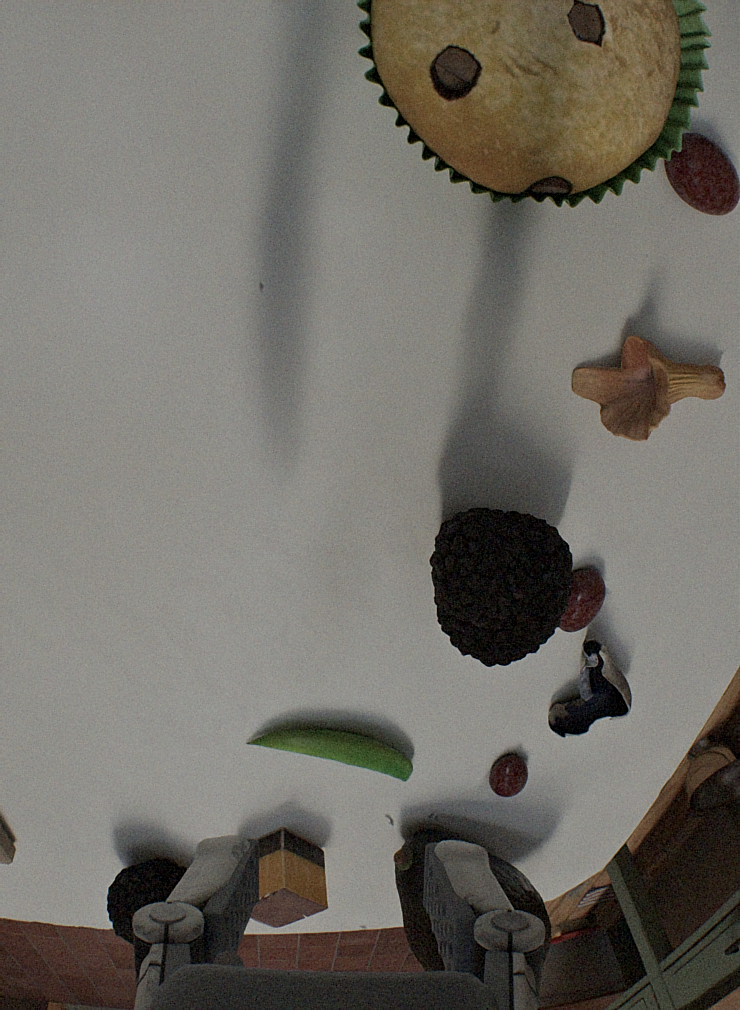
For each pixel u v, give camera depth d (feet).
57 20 0.364
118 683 0.677
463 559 0.512
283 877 0.782
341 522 0.603
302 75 0.410
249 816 0.834
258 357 0.514
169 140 0.421
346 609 0.658
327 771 0.796
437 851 0.394
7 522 0.560
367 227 0.472
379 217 0.469
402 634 0.685
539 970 0.273
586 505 0.628
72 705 0.689
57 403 0.510
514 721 0.789
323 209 0.461
